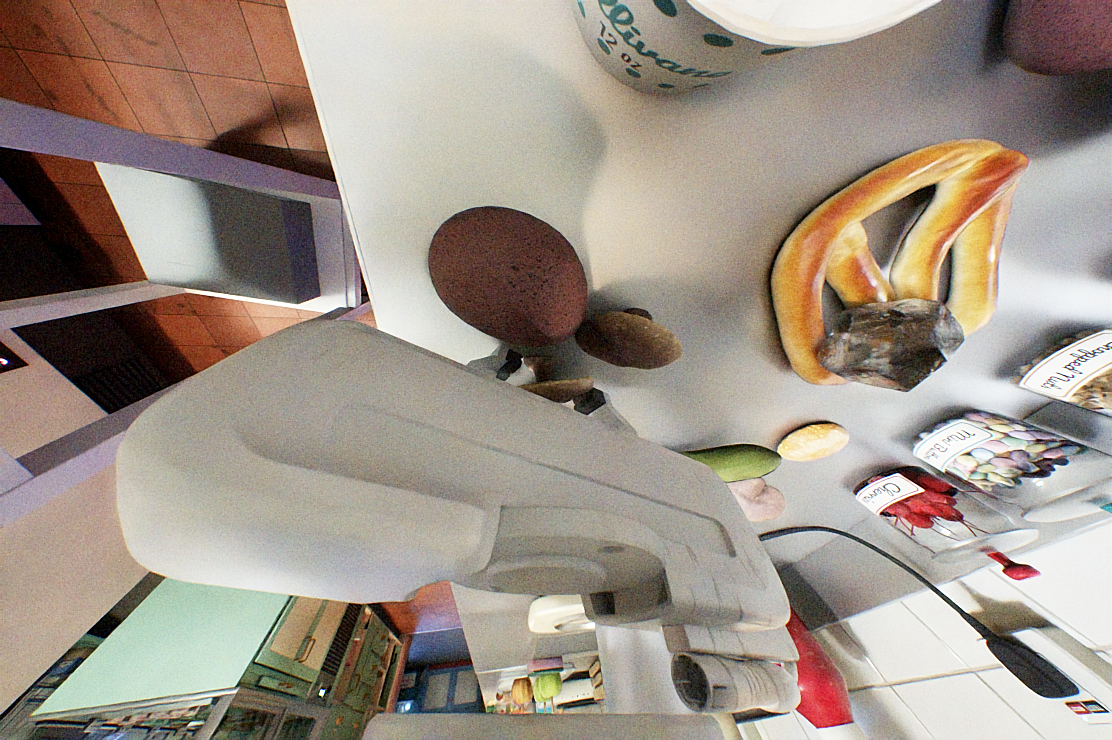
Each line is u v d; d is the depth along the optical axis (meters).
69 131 0.233
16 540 0.674
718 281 0.163
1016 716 0.321
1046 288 0.195
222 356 1.065
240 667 1.314
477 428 0.085
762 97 0.116
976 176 0.124
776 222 0.147
